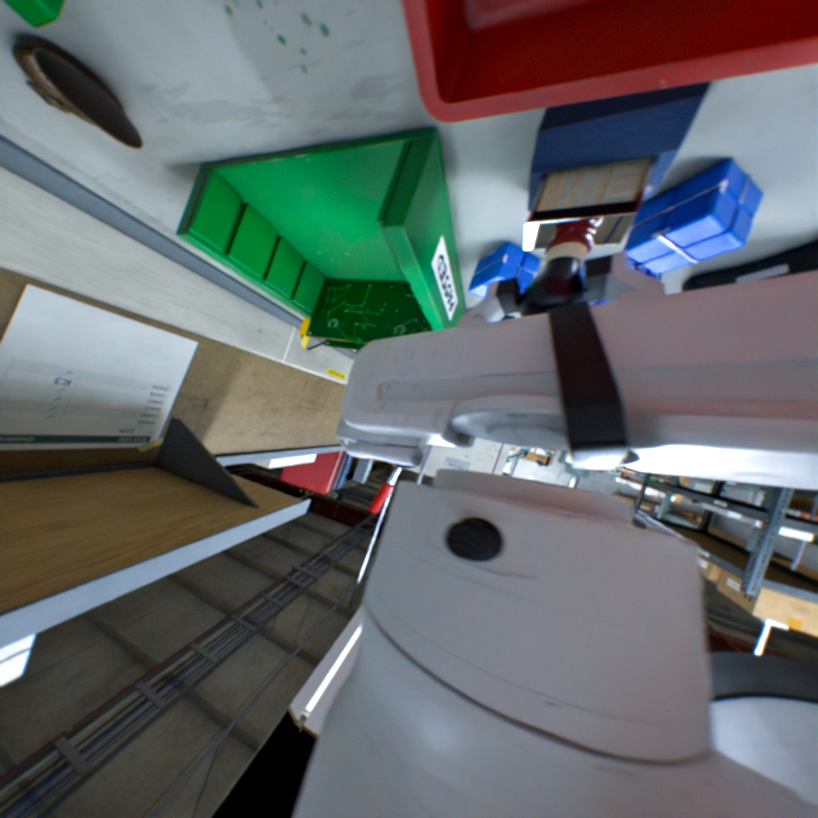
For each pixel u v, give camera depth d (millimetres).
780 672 97
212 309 474
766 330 75
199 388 535
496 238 226
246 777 1018
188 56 141
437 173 166
